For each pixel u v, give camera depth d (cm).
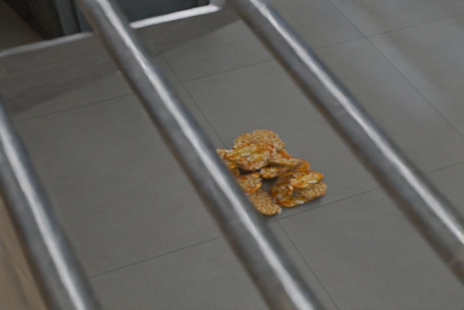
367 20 179.2
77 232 134.6
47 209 44.1
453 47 173.7
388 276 130.9
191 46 170.2
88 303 39.9
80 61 60.6
